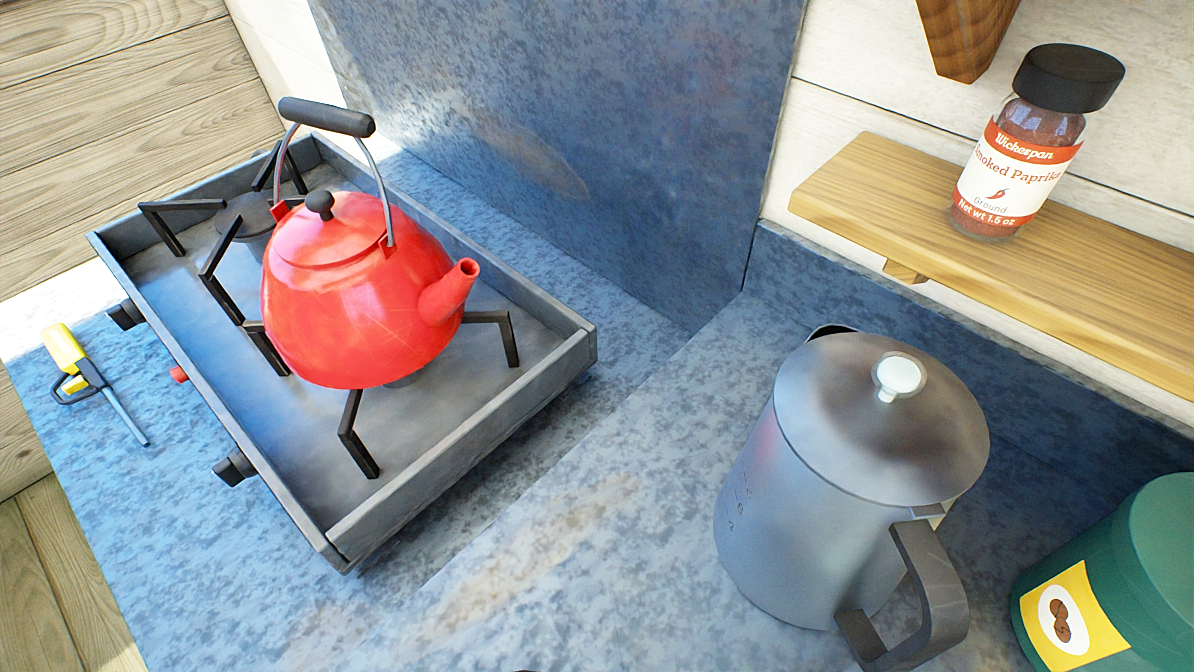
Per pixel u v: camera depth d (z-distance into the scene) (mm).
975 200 336
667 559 438
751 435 379
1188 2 290
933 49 318
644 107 571
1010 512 453
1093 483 458
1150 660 307
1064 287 326
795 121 478
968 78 339
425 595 427
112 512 604
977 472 289
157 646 521
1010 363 449
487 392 636
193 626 530
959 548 436
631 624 410
